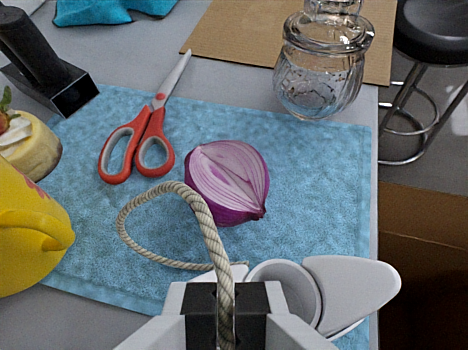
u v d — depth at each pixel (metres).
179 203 0.274
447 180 1.171
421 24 0.859
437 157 1.232
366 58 0.374
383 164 1.212
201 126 0.325
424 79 1.486
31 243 0.213
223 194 0.219
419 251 0.650
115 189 0.286
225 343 0.090
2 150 0.263
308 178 0.281
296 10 0.442
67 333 0.224
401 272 0.765
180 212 0.269
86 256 0.251
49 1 0.494
